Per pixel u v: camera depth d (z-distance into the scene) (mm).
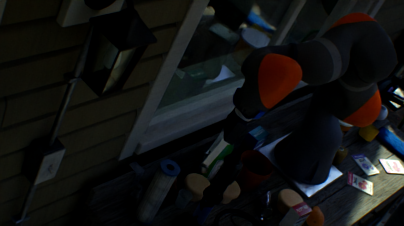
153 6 1809
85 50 1646
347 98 2452
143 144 2300
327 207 2693
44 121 1822
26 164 1873
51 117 1836
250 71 1983
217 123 2711
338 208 2715
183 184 2472
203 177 2450
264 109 2008
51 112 1835
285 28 2579
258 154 2597
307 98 3085
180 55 2076
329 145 2651
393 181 2999
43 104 1756
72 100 1838
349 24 2157
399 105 3931
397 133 3305
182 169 2528
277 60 1948
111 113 2038
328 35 2112
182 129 2440
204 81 2702
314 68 2048
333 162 2898
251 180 2527
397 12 3368
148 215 2232
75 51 1707
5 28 1476
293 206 2460
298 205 2474
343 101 2521
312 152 2669
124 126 2162
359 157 3022
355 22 2168
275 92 1959
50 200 2155
